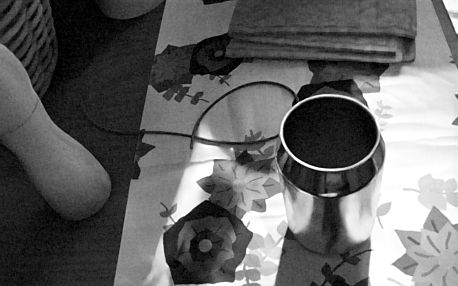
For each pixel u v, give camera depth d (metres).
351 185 0.240
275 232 0.343
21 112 0.292
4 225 0.402
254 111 0.419
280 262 0.328
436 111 0.377
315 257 0.324
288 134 0.290
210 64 0.469
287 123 0.265
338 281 0.310
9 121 0.289
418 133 0.368
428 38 0.429
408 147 0.362
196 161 0.399
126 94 0.471
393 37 0.423
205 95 0.445
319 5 0.466
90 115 0.464
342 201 0.248
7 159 0.452
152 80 0.474
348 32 0.434
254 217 0.355
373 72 0.418
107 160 0.422
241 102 0.429
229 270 0.333
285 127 0.262
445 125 0.367
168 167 0.402
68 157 0.346
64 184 0.351
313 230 0.287
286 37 0.451
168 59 0.489
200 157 0.401
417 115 0.379
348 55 0.426
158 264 0.347
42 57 0.469
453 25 0.436
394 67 0.416
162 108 0.446
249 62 0.459
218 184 0.380
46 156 0.331
